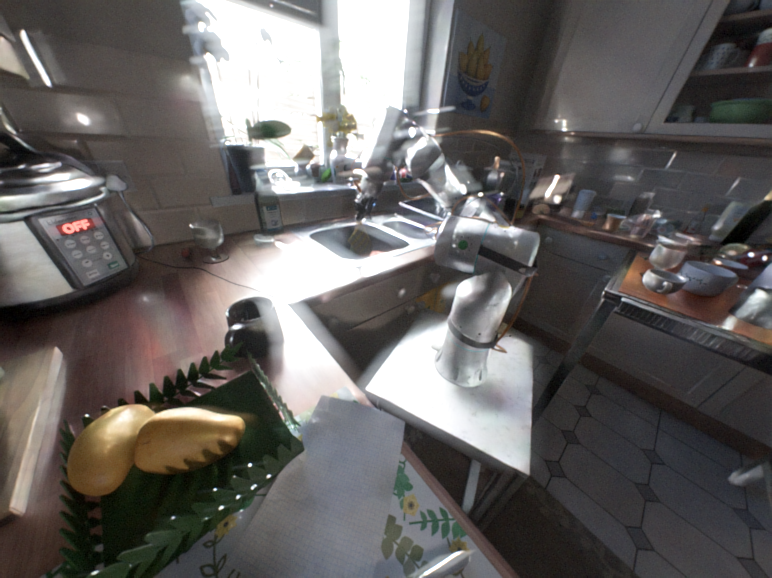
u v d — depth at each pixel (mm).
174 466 283
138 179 766
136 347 481
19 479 284
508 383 696
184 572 246
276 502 296
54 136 637
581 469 1182
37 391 372
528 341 1933
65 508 280
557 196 1669
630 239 1322
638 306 758
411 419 617
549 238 1584
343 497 305
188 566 250
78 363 442
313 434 365
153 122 735
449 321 657
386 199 1452
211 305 607
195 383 392
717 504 1099
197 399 399
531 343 1915
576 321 1644
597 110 1453
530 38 1674
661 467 1215
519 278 495
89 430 276
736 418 1238
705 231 1483
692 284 825
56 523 270
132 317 552
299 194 1082
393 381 676
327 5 1005
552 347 1866
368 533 279
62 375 420
